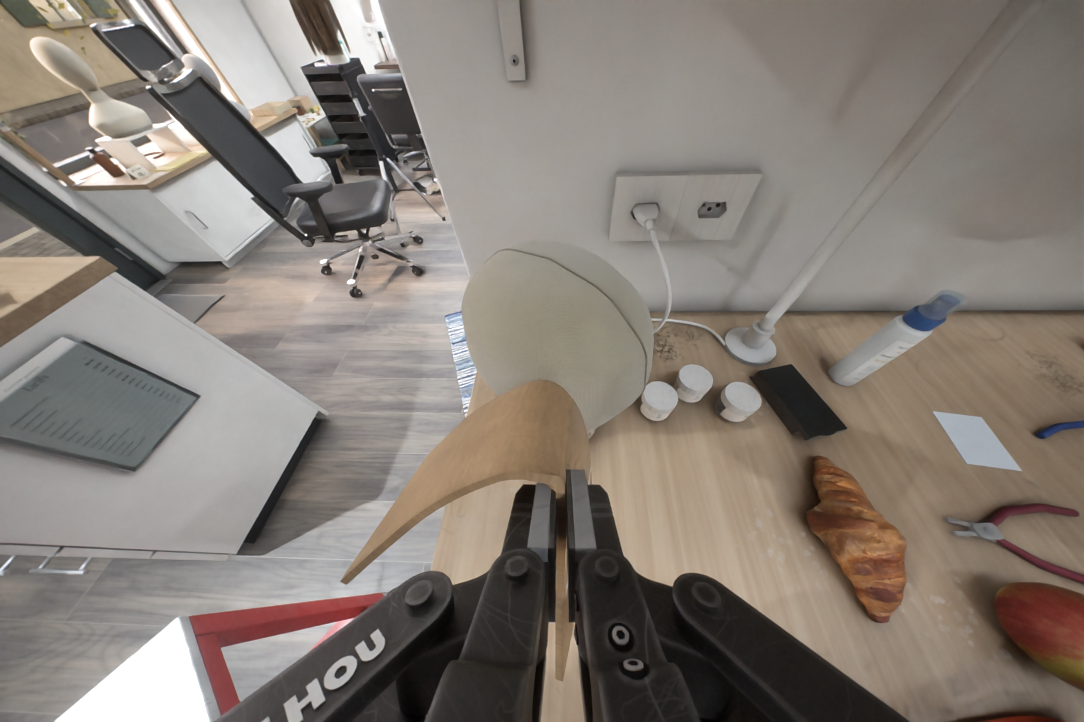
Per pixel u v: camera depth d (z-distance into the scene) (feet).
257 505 3.624
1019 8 0.639
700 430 1.354
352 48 9.573
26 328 2.077
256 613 1.829
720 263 1.543
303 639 3.129
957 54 0.910
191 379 2.985
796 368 1.542
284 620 1.955
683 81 0.977
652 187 1.208
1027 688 0.854
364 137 10.552
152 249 6.915
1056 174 1.167
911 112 1.025
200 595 3.382
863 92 0.987
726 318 1.773
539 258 0.725
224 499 3.276
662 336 1.702
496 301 0.712
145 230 6.516
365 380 5.122
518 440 0.353
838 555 0.994
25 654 3.125
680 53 0.924
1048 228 1.344
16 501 2.041
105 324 2.430
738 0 0.836
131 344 2.575
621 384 0.733
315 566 3.516
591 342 0.667
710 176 1.168
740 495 1.184
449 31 0.900
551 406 0.461
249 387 3.528
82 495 2.318
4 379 1.973
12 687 2.978
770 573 1.031
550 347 0.671
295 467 4.232
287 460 4.009
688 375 1.370
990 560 1.035
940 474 1.209
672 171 1.194
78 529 2.300
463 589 0.210
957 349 1.584
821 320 1.739
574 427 0.476
